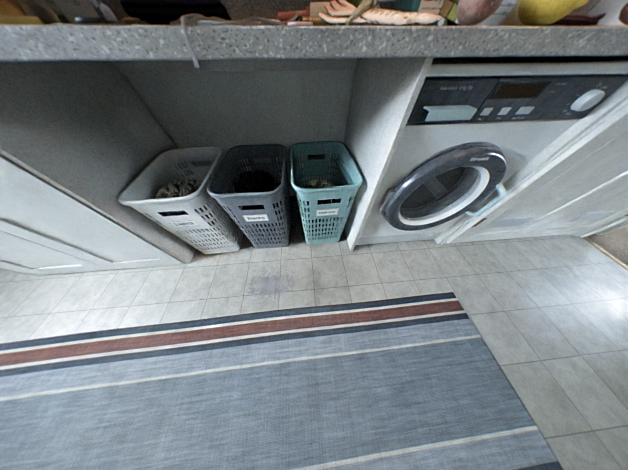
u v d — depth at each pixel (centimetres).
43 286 87.1
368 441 54.3
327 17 38.3
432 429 56.0
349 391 61.8
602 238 107.4
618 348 70.5
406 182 58.2
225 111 82.5
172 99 76.8
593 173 60.6
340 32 26.7
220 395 61.1
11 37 24.2
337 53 28.6
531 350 70.0
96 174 55.5
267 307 80.7
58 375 64.6
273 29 25.8
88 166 53.5
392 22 28.0
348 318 77.3
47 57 26.1
